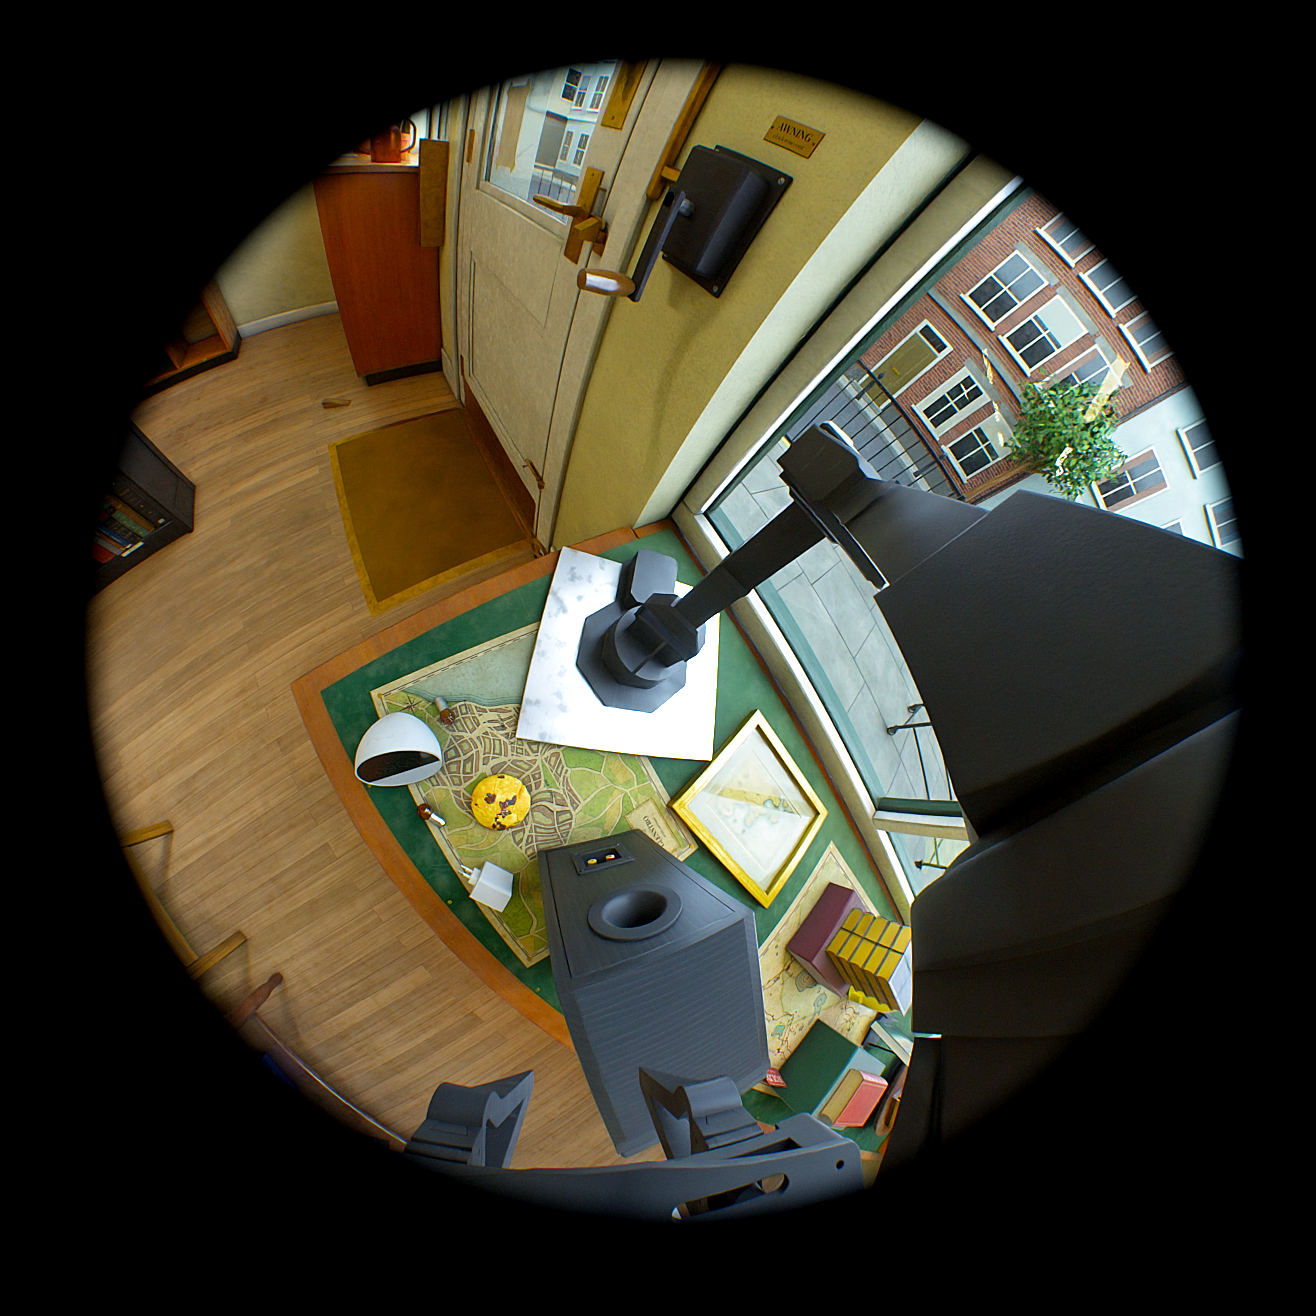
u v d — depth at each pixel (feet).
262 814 1.578
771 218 0.534
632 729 1.646
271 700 1.933
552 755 1.460
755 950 0.638
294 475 2.436
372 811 1.000
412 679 1.253
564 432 2.038
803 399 1.224
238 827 1.381
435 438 3.531
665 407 1.358
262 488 2.173
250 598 1.974
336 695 1.053
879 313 0.740
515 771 1.359
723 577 0.998
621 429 1.668
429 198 1.263
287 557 2.288
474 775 1.267
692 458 1.612
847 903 1.677
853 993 1.555
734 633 2.203
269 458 2.247
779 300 0.727
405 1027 1.451
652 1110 0.191
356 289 1.803
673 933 0.637
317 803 1.936
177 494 1.272
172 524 1.271
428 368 3.639
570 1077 1.857
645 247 0.675
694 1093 0.164
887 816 1.981
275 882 1.422
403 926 1.939
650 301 1.037
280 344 2.344
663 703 1.738
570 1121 1.525
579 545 1.872
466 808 1.203
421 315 2.751
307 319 2.647
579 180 0.742
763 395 1.283
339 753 0.999
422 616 1.355
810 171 0.357
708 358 1.050
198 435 1.562
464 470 3.629
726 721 1.964
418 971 1.808
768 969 1.529
